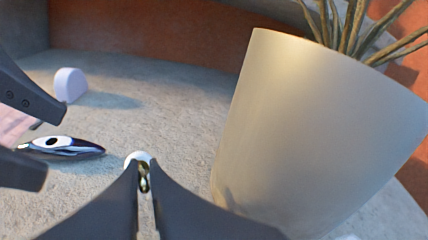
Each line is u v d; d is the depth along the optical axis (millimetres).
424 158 320
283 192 106
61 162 156
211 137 278
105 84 342
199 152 241
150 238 128
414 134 63
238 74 684
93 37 530
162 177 83
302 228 114
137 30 546
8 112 175
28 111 63
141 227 134
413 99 54
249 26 578
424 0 285
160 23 544
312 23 116
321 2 86
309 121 82
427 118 58
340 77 67
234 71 676
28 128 171
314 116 80
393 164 76
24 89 57
